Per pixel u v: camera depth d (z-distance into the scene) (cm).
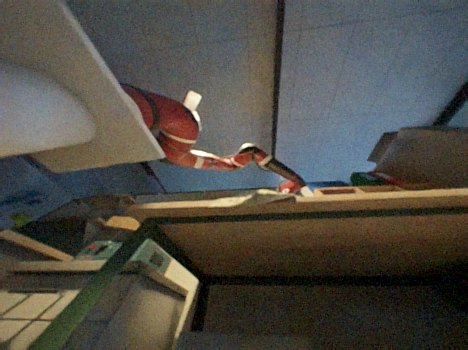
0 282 37.8
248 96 194.4
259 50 162.9
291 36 154.8
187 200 138.8
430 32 150.7
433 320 49.7
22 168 267.8
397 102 195.4
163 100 34.4
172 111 36.9
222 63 171.4
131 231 60.7
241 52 164.4
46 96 14.8
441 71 172.1
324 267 54.3
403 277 58.7
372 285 57.1
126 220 58.3
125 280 35.4
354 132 224.9
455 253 43.4
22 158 267.8
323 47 160.2
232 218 30.9
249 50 163.1
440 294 56.0
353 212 29.3
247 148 72.9
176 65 173.6
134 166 280.1
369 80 179.6
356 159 258.5
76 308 17.5
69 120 16.8
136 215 33.1
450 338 45.7
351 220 32.6
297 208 30.0
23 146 14.4
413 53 161.9
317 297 58.6
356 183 110.5
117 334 30.6
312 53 163.7
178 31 154.1
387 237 37.6
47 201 296.5
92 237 101.8
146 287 39.9
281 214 30.7
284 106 201.8
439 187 82.2
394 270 55.0
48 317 29.7
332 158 258.1
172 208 30.9
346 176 285.8
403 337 46.7
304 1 138.6
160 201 141.5
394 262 49.4
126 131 20.7
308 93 190.5
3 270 42.8
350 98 193.4
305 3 139.4
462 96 182.6
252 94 192.7
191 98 53.7
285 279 61.9
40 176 290.1
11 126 12.6
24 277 38.6
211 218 31.5
